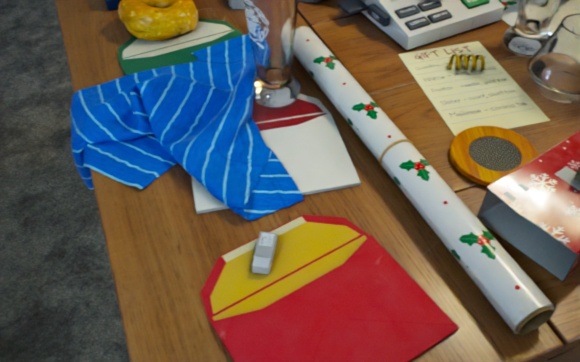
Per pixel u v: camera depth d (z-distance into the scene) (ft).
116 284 1.778
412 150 1.985
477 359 1.581
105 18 2.912
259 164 2.095
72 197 5.431
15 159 5.819
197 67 2.549
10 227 5.187
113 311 4.552
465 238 1.722
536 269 1.786
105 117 2.262
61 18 2.921
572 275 1.769
